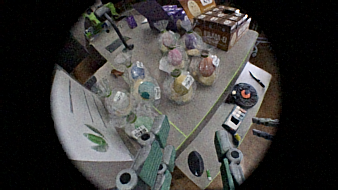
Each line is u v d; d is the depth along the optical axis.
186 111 0.316
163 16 0.517
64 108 0.149
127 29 0.890
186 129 0.288
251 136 0.935
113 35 0.925
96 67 2.685
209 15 0.401
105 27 1.251
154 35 0.644
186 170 0.417
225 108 0.520
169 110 0.333
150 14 0.558
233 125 0.425
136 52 0.581
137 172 0.057
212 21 0.358
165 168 0.101
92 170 0.106
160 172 0.097
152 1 0.400
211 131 0.481
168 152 0.120
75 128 0.141
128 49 0.613
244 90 0.503
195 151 0.450
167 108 0.339
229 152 0.076
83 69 2.971
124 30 0.902
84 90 0.299
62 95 0.167
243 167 0.803
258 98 0.455
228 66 0.361
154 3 0.413
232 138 0.433
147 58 0.516
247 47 0.388
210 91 0.329
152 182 0.059
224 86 0.324
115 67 0.560
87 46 1.829
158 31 0.664
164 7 0.637
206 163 0.410
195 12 0.437
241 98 0.486
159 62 0.472
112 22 0.471
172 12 0.521
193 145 0.470
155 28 0.687
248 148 0.884
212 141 0.455
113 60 0.615
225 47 0.394
